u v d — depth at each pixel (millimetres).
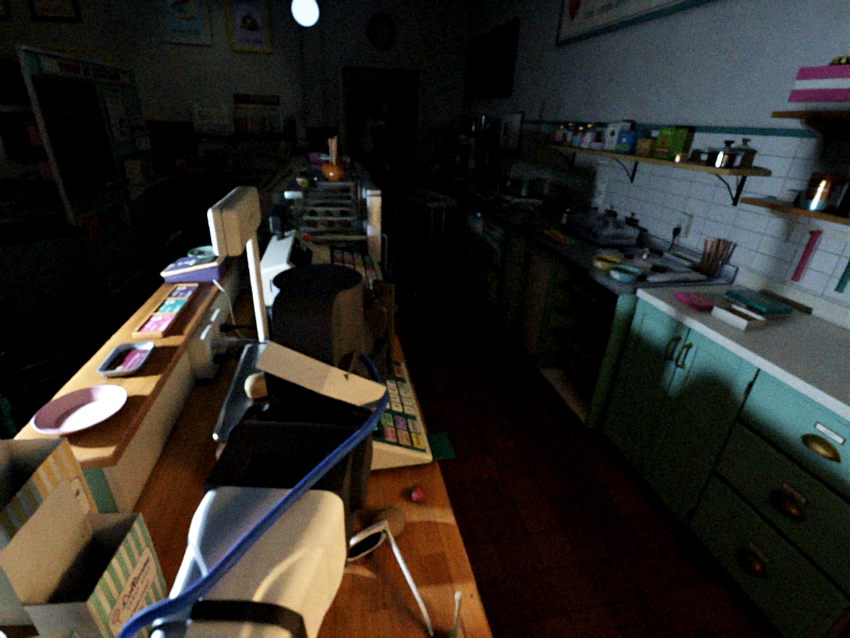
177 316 1017
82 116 2716
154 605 140
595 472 2017
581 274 2398
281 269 1130
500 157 4564
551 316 2479
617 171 2707
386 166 4975
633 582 1533
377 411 243
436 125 5715
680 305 1651
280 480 207
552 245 2381
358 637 529
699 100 2092
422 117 5618
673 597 1491
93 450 617
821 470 1154
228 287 1354
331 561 185
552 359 2547
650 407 1788
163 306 1044
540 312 2546
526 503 1833
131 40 4648
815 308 1612
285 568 161
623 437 1980
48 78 2377
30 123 2378
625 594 1492
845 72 1352
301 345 238
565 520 1762
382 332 373
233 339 1096
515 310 2909
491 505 1815
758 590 1348
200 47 4805
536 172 3780
